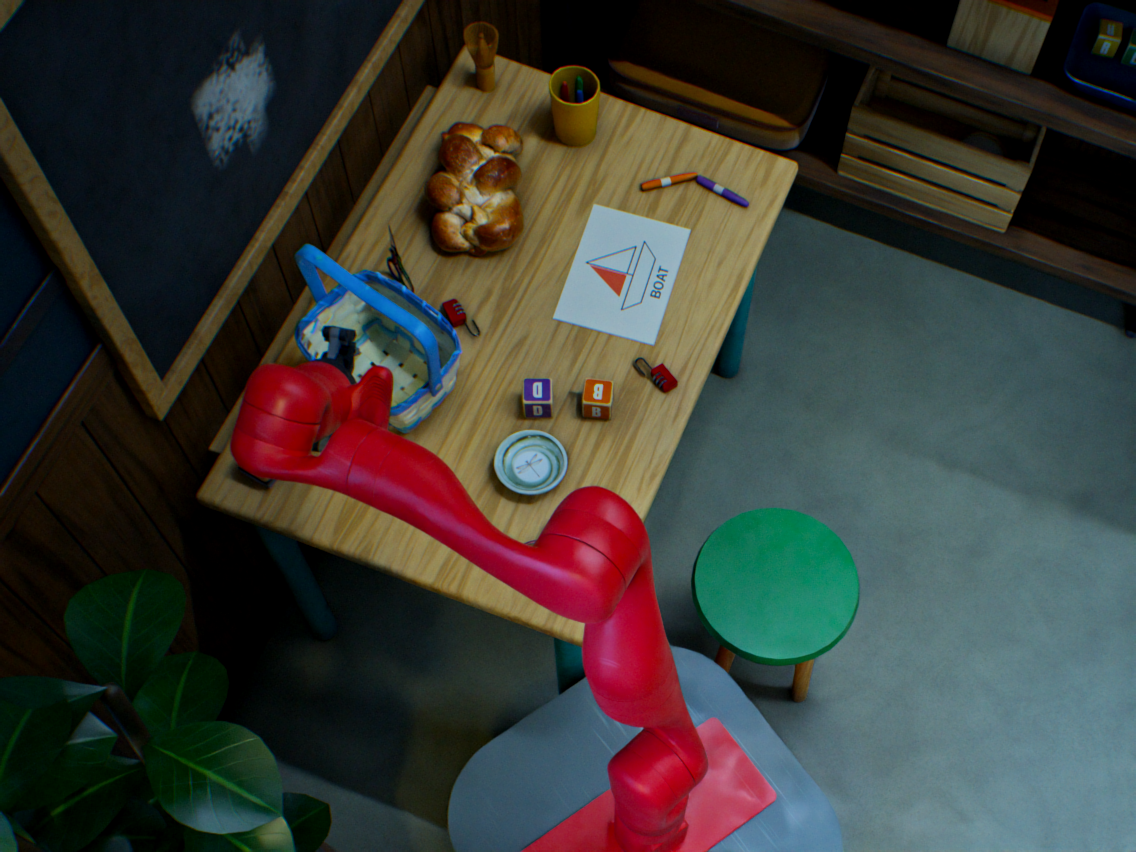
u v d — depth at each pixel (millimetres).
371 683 2155
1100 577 2357
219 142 1482
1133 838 2185
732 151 1968
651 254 1885
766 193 1946
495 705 2161
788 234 2565
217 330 1608
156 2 1287
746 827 1822
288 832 1251
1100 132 2147
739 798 1826
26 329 1284
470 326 1814
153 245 1430
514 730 1840
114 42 1248
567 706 1860
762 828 1824
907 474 2396
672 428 1786
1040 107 2152
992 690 2257
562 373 1801
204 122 1440
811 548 1987
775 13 2170
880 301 2529
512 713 2159
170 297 1500
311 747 2106
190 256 1509
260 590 2065
